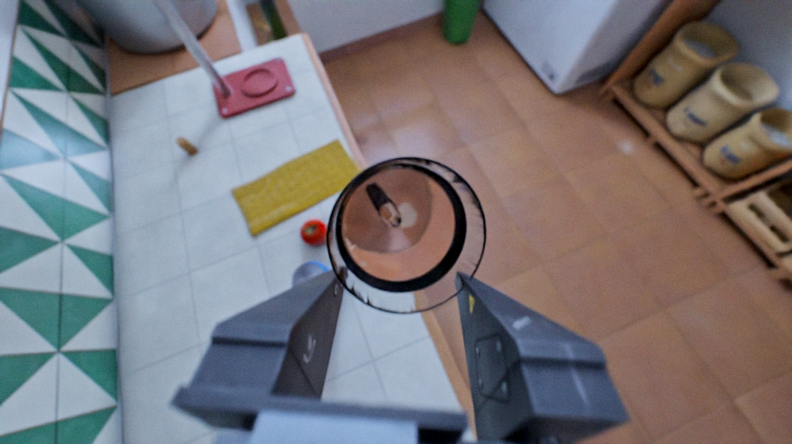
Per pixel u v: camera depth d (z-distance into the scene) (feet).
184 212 2.089
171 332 1.783
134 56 2.743
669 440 3.726
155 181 2.203
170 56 2.714
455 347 4.274
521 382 0.272
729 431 3.724
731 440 3.689
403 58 6.511
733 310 4.237
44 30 2.169
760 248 4.537
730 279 4.395
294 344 0.304
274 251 1.938
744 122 4.794
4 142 1.601
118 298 1.882
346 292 1.810
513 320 0.334
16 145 1.656
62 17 2.403
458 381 1.589
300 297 0.384
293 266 1.892
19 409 1.246
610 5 4.185
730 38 4.420
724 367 3.984
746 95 4.419
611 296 4.407
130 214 2.109
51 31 2.231
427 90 6.125
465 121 5.770
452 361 1.628
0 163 1.541
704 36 4.639
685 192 4.950
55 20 2.315
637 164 5.198
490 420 0.352
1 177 1.520
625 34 4.832
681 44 4.412
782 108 4.112
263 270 1.894
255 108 2.402
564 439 0.298
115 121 2.453
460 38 6.438
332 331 0.488
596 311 4.341
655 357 4.076
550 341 0.284
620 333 4.214
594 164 5.249
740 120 4.831
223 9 2.927
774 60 4.246
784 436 3.673
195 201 2.117
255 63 2.612
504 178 5.252
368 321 1.738
